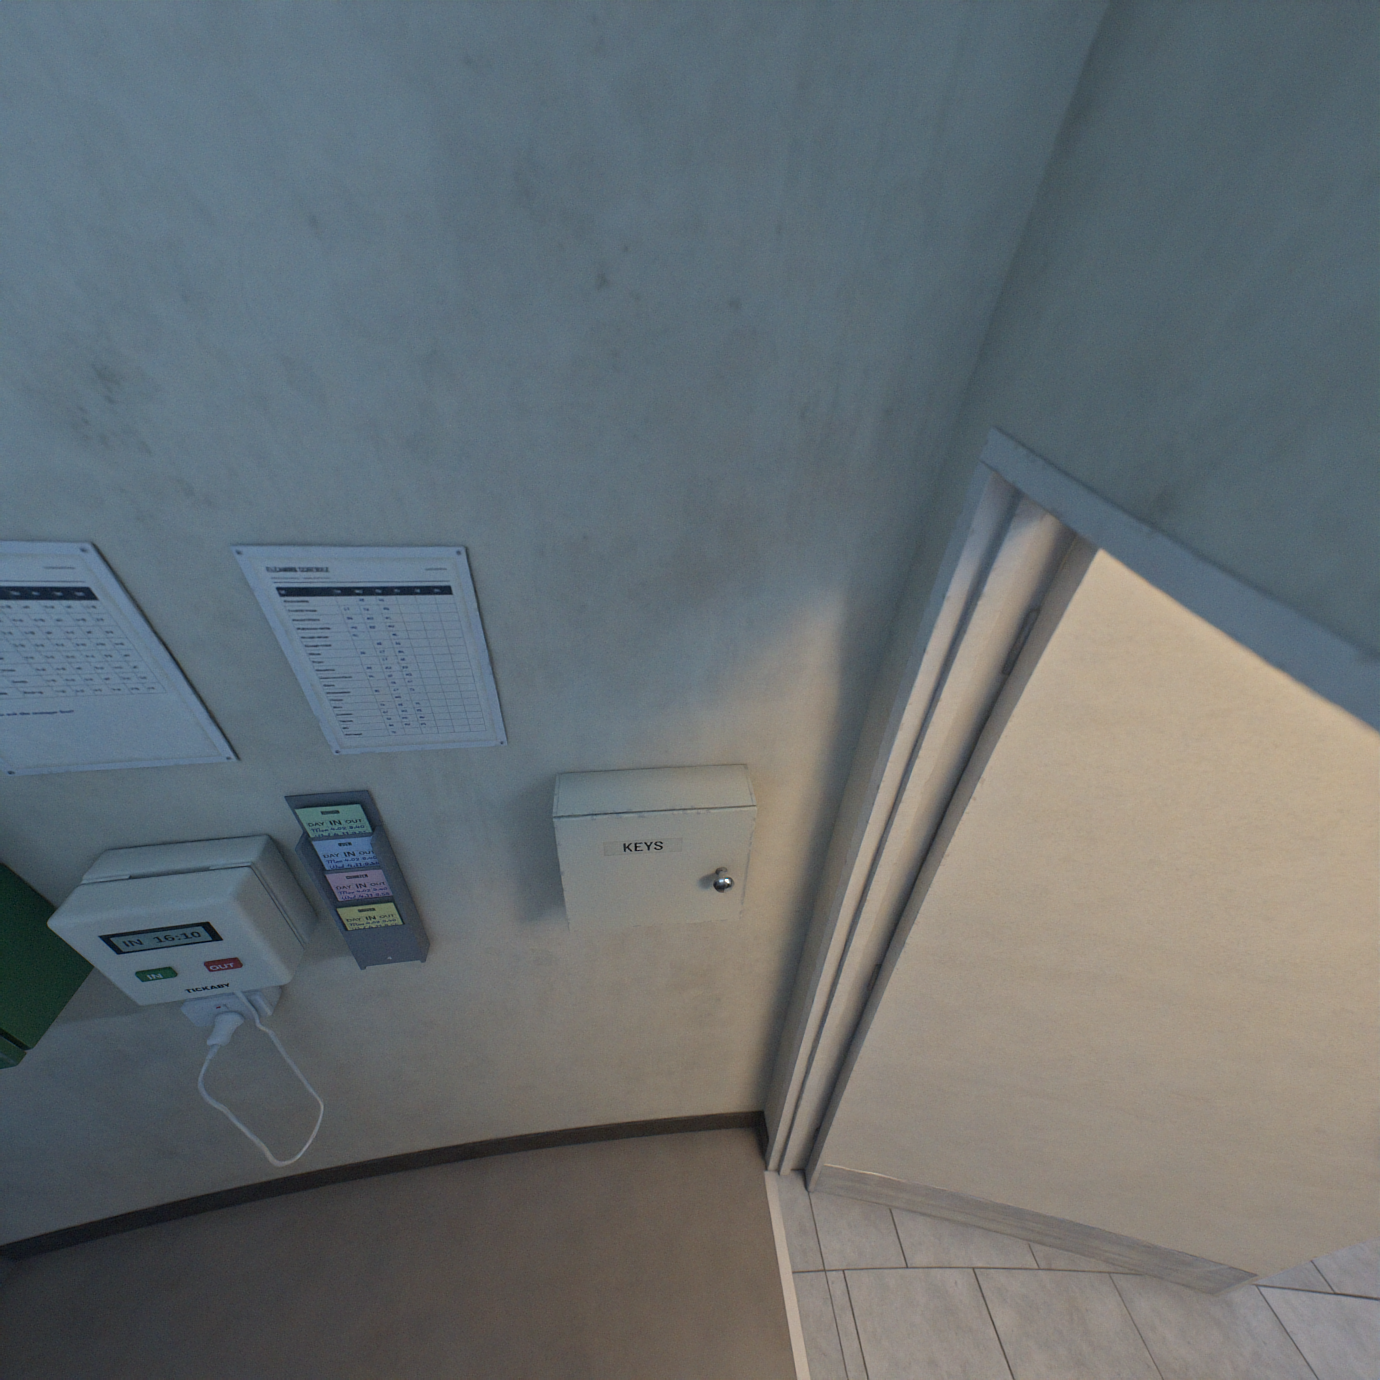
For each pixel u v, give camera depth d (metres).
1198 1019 1.104
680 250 0.573
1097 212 0.510
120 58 0.503
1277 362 0.385
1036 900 0.973
